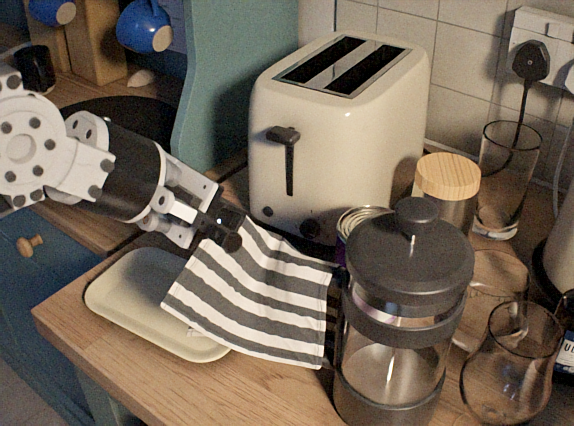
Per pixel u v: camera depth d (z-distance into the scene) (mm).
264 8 895
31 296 1211
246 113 958
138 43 881
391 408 482
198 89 847
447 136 912
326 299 521
